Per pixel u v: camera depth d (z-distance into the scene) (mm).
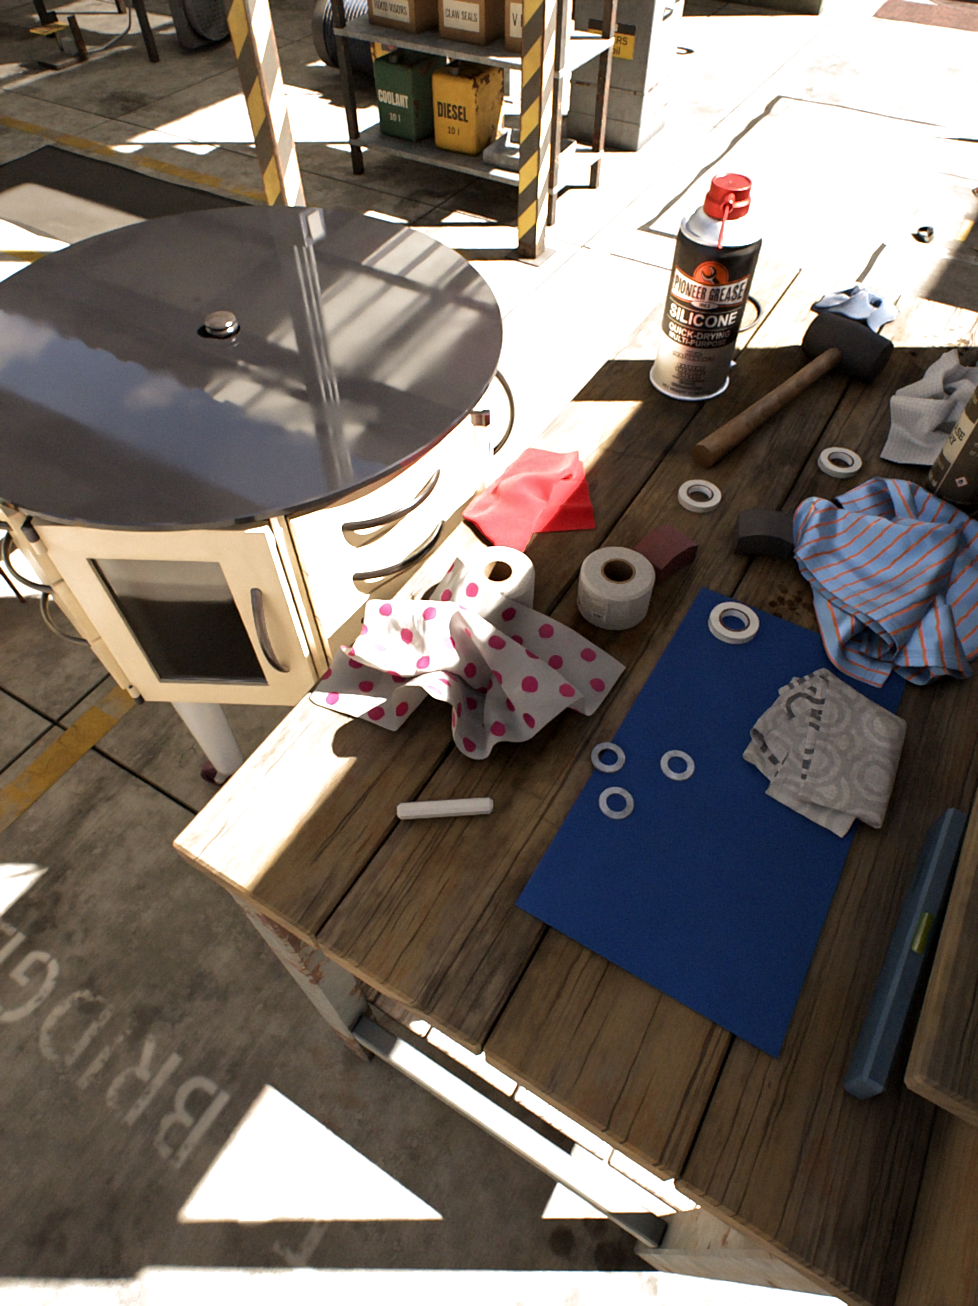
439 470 919
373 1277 1136
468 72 3039
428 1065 1091
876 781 650
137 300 1045
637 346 1080
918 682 728
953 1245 429
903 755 686
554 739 698
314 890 615
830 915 601
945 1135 495
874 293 1123
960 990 320
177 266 1101
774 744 681
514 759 686
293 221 1183
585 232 3104
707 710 714
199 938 1432
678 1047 546
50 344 981
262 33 1724
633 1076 535
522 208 2840
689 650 757
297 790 668
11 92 4084
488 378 933
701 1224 813
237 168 3490
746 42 4522
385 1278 1135
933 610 759
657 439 956
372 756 688
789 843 636
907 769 678
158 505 799
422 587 810
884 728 675
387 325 1005
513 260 2968
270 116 1832
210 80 4180
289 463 839
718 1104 525
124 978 1390
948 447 832
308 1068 1301
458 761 685
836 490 898
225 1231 1169
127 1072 1299
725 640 761
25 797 1605
